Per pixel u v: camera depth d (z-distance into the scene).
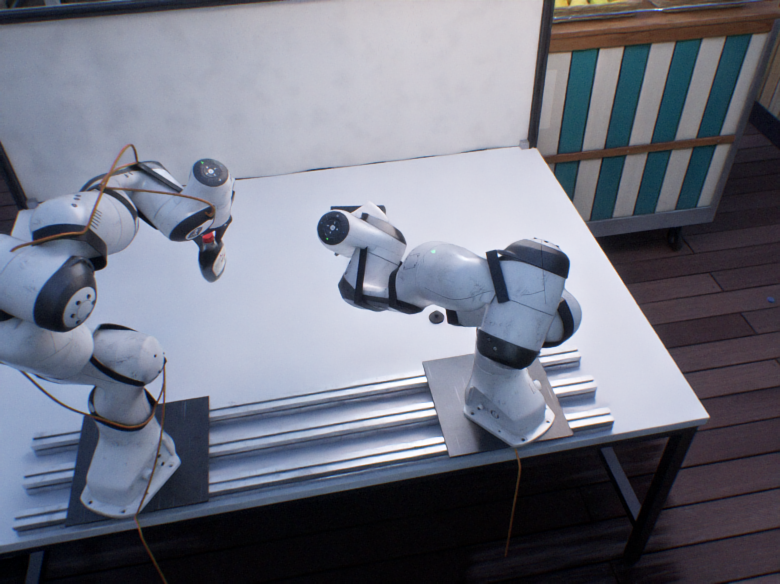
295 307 2.013
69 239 1.065
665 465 1.868
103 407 1.396
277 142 2.437
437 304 1.184
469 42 2.335
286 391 1.786
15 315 1.049
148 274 2.129
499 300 1.111
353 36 2.243
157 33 2.123
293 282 2.093
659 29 2.538
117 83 2.197
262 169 2.497
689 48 2.617
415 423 1.686
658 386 1.780
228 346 1.904
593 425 1.652
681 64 2.657
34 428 1.712
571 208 2.346
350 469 1.576
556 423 1.643
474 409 1.664
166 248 2.221
